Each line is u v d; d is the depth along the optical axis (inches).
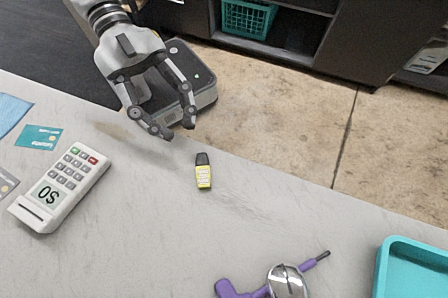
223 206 16.50
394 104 61.81
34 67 68.37
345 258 15.02
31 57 70.03
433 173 53.83
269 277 13.68
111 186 17.19
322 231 15.73
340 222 15.94
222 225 15.97
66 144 18.67
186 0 58.47
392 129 58.71
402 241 13.99
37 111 20.01
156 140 18.73
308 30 67.70
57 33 74.18
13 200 16.83
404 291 14.14
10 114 19.83
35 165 17.95
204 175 16.75
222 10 61.92
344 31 50.24
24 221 14.87
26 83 21.29
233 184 17.16
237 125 59.69
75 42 72.44
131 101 15.00
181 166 17.79
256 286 14.44
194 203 16.61
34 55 70.35
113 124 19.37
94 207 16.57
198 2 57.66
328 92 63.68
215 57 69.44
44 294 14.38
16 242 15.65
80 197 16.41
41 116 19.79
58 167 16.44
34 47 71.73
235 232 15.77
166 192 16.96
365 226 15.82
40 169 17.81
